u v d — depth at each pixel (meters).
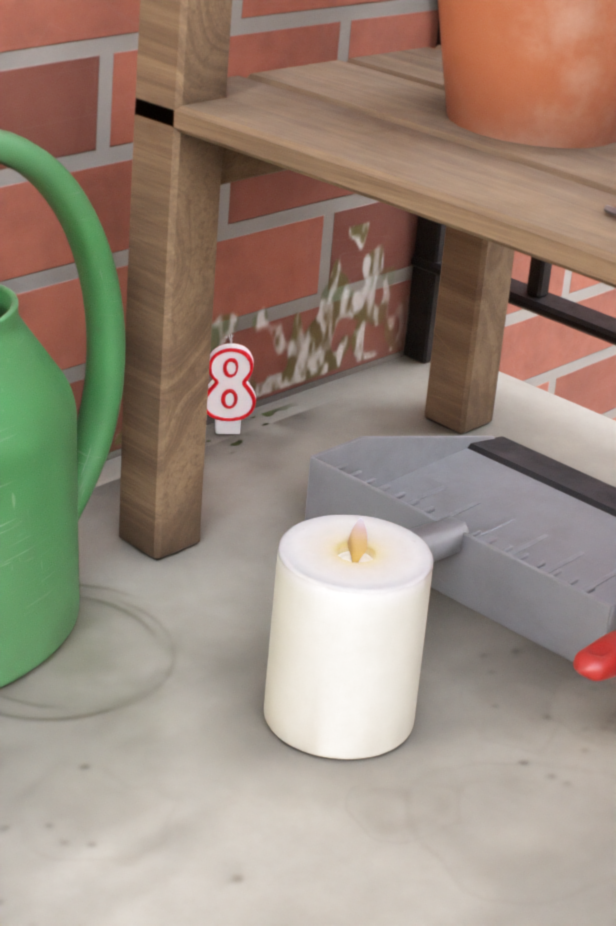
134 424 1.039
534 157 0.892
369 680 0.868
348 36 1.203
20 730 0.892
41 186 0.899
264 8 1.131
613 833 0.850
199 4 0.912
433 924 0.779
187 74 0.926
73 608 0.972
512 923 0.783
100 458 1.001
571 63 0.884
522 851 0.833
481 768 0.894
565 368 1.597
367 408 1.299
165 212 0.963
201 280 0.997
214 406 1.223
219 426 1.231
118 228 1.111
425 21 1.260
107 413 0.993
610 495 1.189
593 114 0.908
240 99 0.954
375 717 0.881
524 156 0.892
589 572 1.087
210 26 0.924
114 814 0.835
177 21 0.911
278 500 1.152
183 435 1.037
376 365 1.376
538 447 1.260
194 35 0.918
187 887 0.790
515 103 0.903
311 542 0.884
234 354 1.206
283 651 0.880
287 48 1.162
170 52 0.922
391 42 1.240
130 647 0.974
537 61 0.884
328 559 0.869
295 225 1.239
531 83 0.893
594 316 1.266
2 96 0.998
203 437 1.051
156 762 0.877
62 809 0.835
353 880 0.804
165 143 0.946
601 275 0.762
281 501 1.151
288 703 0.887
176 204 0.959
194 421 1.040
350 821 0.845
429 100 0.987
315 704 0.877
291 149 0.878
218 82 0.946
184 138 0.943
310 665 0.868
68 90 1.034
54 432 0.899
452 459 1.220
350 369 1.352
